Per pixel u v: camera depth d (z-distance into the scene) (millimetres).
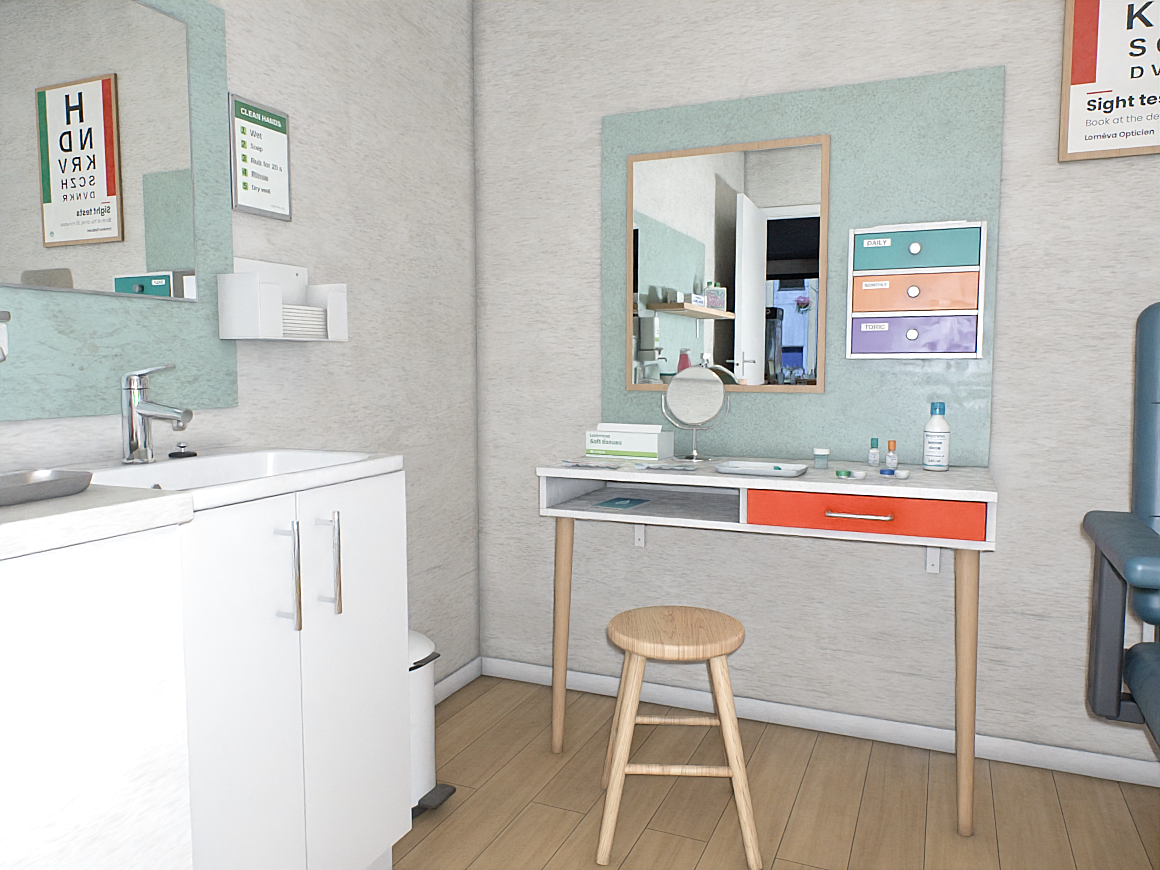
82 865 901
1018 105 2030
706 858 1730
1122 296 1975
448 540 2561
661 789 2010
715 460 2249
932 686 2210
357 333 2136
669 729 2339
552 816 1891
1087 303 2005
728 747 1713
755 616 2385
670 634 1760
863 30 2154
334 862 1442
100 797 918
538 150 2540
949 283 1955
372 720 1527
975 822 1864
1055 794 1984
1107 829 1835
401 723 1610
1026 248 2046
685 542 2451
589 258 2502
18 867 838
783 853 1747
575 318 2535
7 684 822
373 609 1519
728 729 1712
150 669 971
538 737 2290
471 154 2611
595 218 2484
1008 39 2028
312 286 1947
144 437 1447
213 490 1163
